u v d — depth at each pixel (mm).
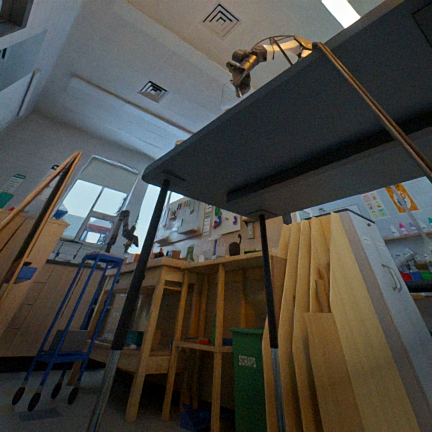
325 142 489
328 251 1389
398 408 821
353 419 715
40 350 1606
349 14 2590
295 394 903
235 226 2108
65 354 1697
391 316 1126
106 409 1428
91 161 4349
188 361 1595
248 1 2579
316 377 833
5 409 1349
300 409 881
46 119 4245
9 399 1506
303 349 960
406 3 277
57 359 1516
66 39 3018
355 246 1414
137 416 1349
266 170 587
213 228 2317
